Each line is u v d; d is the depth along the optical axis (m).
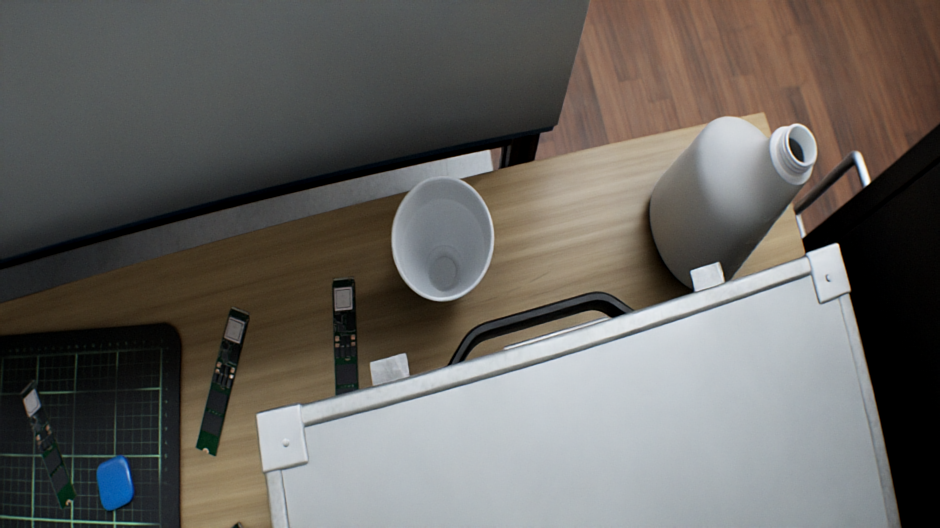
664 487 0.337
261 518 0.501
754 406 0.347
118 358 0.531
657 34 1.530
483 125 0.635
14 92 0.412
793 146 0.393
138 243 1.165
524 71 0.563
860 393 0.346
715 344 0.356
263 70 0.481
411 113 0.588
